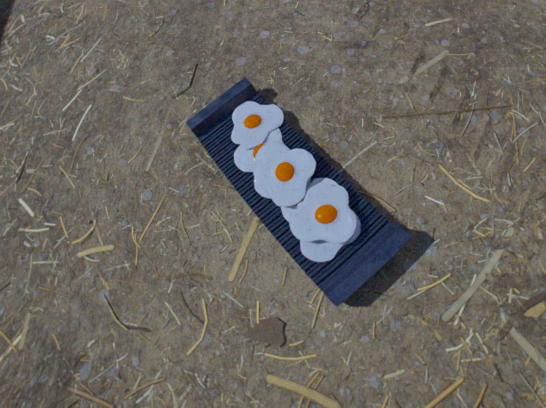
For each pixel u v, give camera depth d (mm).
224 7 1038
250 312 531
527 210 539
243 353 485
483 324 444
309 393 430
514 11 833
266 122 734
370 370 438
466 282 493
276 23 953
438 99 725
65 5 1295
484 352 420
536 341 414
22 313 565
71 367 495
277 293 548
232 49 924
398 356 443
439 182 617
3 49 1226
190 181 713
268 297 545
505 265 492
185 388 456
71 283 594
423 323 468
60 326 540
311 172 631
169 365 481
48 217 701
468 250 527
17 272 621
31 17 1325
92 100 912
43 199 735
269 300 541
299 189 616
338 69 822
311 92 797
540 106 658
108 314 547
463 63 767
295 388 438
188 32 1001
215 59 913
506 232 527
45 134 870
